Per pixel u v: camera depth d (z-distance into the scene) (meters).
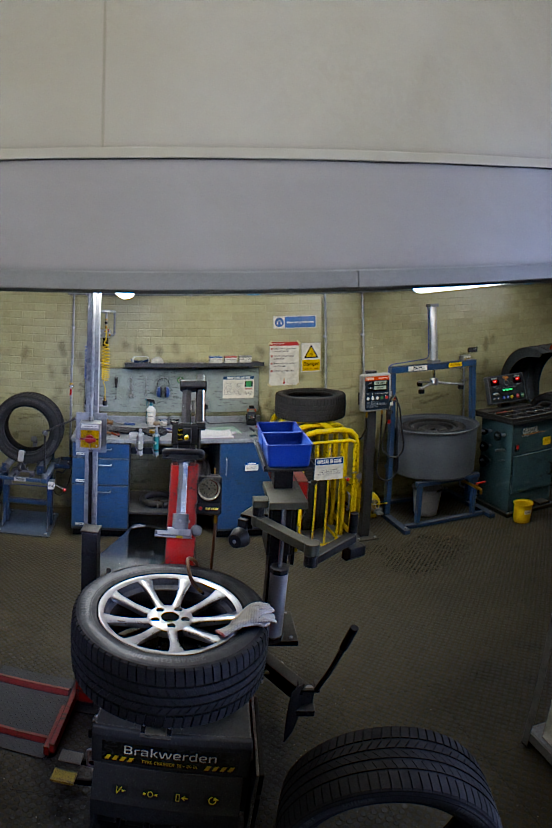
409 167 0.840
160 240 0.852
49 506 3.748
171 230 0.854
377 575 2.552
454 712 1.223
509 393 3.478
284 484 1.706
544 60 0.863
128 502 3.555
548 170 0.809
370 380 3.352
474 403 3.546
